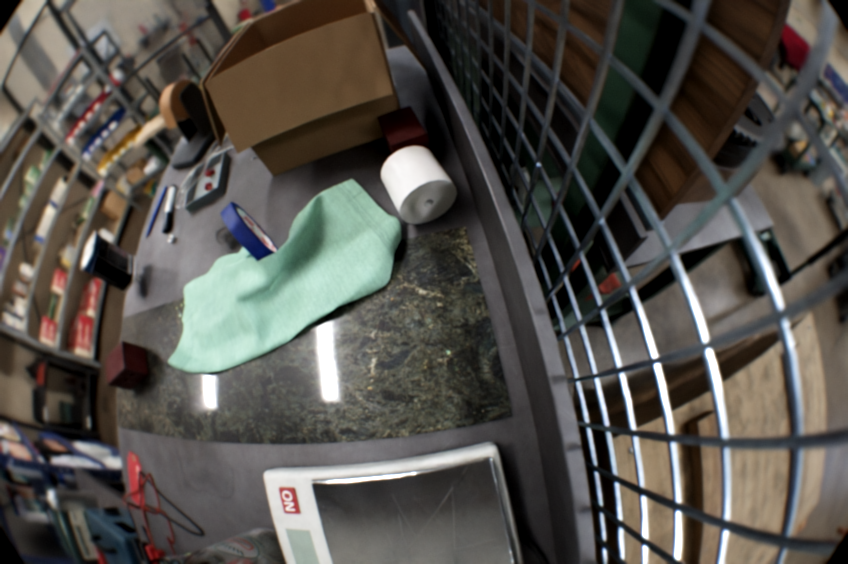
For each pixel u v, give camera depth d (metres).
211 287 0.342
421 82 0.484
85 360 1.275
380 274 0.322
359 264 0.325
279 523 0.213
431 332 0.304
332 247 0.359
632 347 1.062
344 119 0.381
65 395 1.123
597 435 0.492
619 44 0.151
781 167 1.245
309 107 0.309
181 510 0.246
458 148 0.371
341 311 0.327
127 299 0.404
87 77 0.751
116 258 0.342
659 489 0.351
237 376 0.313
